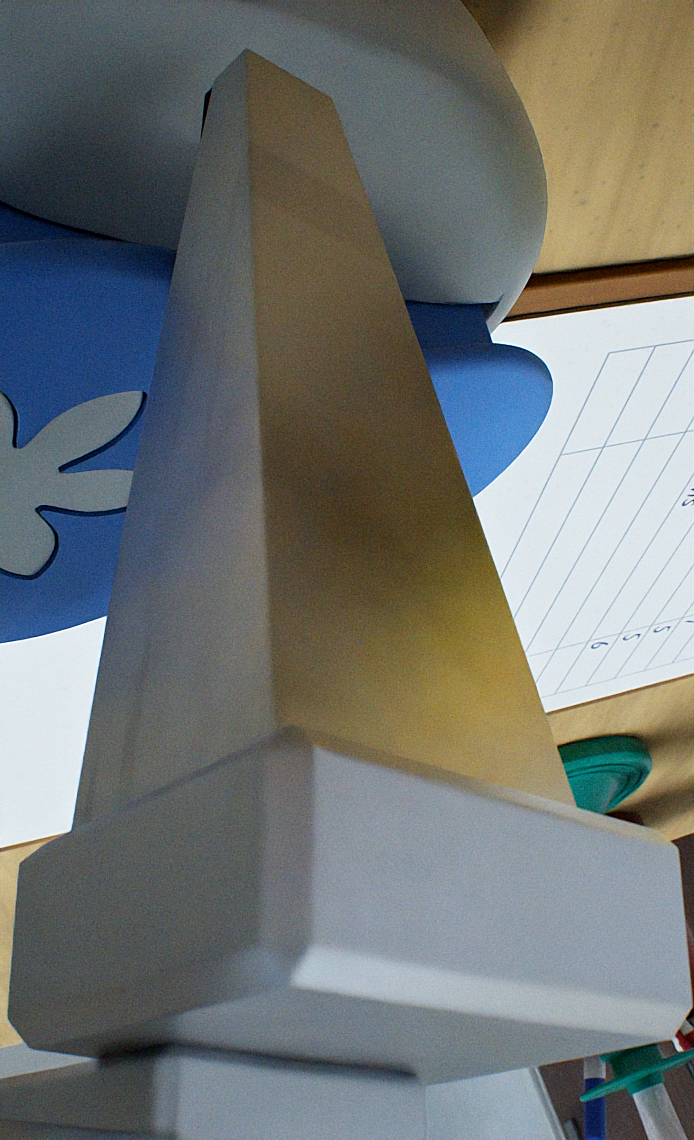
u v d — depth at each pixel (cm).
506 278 16.7
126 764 7.8
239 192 10.1
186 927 6.2
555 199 23.8
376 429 9.0
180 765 7.3
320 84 13.6
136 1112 6.9
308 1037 6.8
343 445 8.7
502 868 6.6
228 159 10.6
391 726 7.3
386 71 14.0
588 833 7.1
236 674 7.2
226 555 7.9
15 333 11.0
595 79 21.5
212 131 11.2
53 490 13.0
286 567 7.5
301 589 7.5
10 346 11.1
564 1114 163.8
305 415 8.6
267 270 9.4
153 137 13.0
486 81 15.2
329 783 6.1
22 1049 260.6
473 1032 6.8
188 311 9.9
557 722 48.5
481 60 15.4
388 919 6.0
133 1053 7.2
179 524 8.5
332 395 8.9
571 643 41.2
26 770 36.0
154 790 7.1
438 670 7.9
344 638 7.5
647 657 44.6
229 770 6.3
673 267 26.4
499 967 6.3
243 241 9.6
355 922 5.9
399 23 14.2
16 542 13.5
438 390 14.1
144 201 13.5
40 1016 7.0
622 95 22.0
